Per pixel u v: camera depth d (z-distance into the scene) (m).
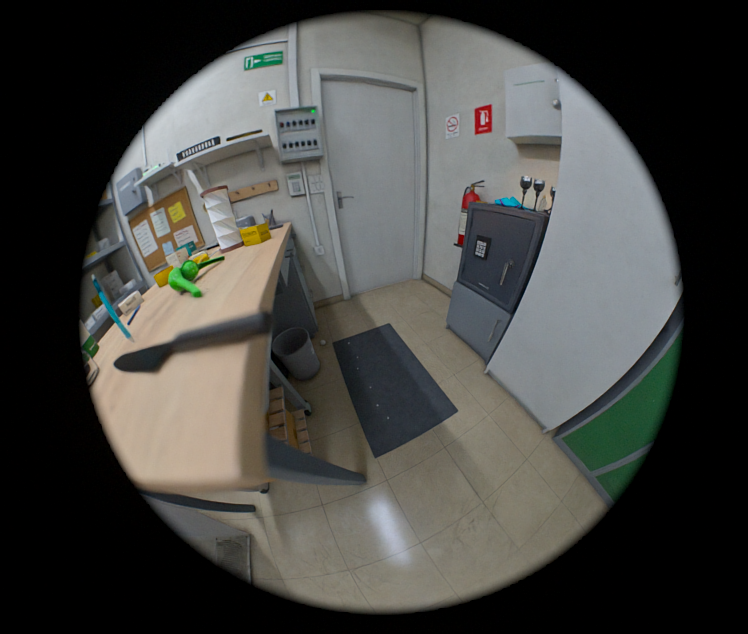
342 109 0.908
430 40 0.475
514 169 0.764
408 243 1.902
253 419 0.103
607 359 0.346
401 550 0.360
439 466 0.651
